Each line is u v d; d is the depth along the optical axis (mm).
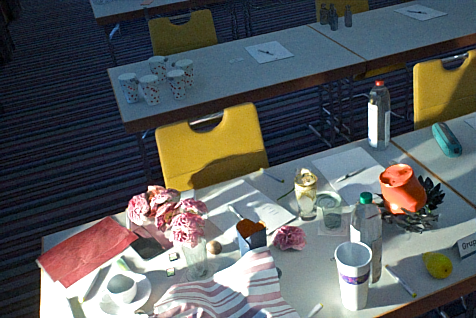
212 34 3130
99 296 1369
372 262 1281
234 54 2950
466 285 1345
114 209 2943
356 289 1227
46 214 2962
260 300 1305
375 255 1273
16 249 2712
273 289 1334
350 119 3192
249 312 1270
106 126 3884
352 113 3169
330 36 3066
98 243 1584
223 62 2855
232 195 1737
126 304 1355
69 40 5913
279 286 1343
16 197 3148
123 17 4031
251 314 1269
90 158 3482
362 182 1732
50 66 5191
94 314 1341
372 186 1707
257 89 2506
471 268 1357
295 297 1327
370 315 1255
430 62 2065
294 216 1608
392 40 2908
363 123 3550
